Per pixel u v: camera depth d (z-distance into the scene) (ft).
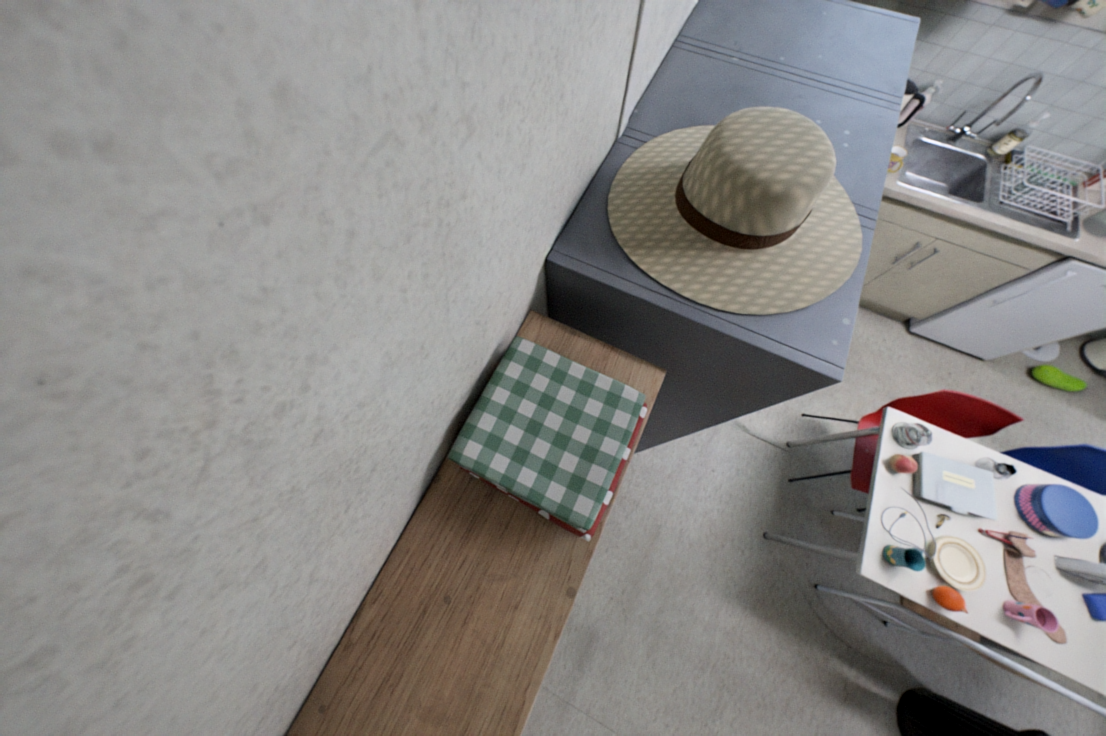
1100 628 4.009
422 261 0.788
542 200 1.300
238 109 0.377
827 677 5.805
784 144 1.355
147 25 0.298
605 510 1.437
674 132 1.892
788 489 6.815
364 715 1.214
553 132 1.136
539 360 1.473
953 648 5.933
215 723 0.810
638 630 6.040
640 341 1.914
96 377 0.363
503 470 1.327
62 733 0.490
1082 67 4.868
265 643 0.859
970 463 4.639
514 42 0.758
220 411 0.502
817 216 1.657
